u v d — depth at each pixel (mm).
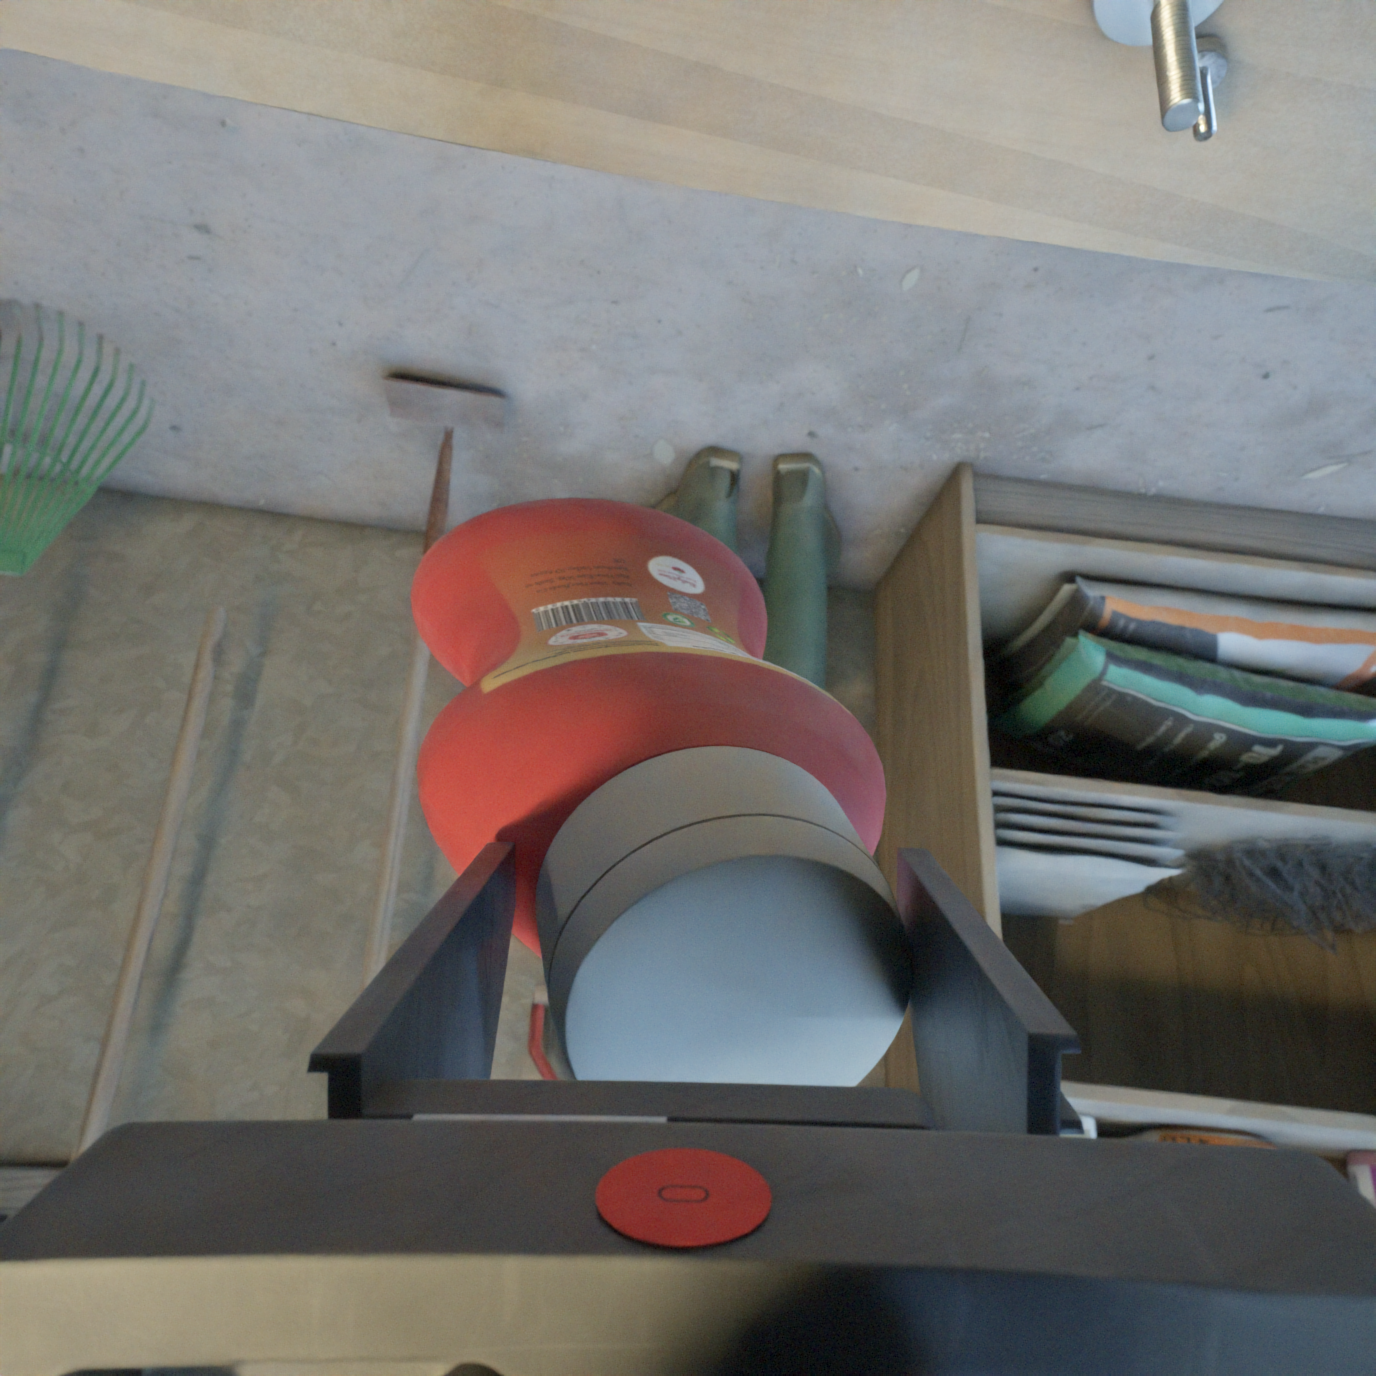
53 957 1611
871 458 1702
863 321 1445
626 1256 76
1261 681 1696
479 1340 77
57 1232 80
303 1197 84
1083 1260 77
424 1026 125
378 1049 108
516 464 1768
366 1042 105
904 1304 76
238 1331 77
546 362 1548
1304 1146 1621
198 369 1614
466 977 146
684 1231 78
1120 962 1832
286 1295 77
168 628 1825
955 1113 140
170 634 1821
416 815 1764
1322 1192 87
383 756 1794
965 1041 134
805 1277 76
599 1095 106
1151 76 289
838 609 2034
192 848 1695
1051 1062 109
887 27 280
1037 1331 76
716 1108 104
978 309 1418
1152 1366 76
